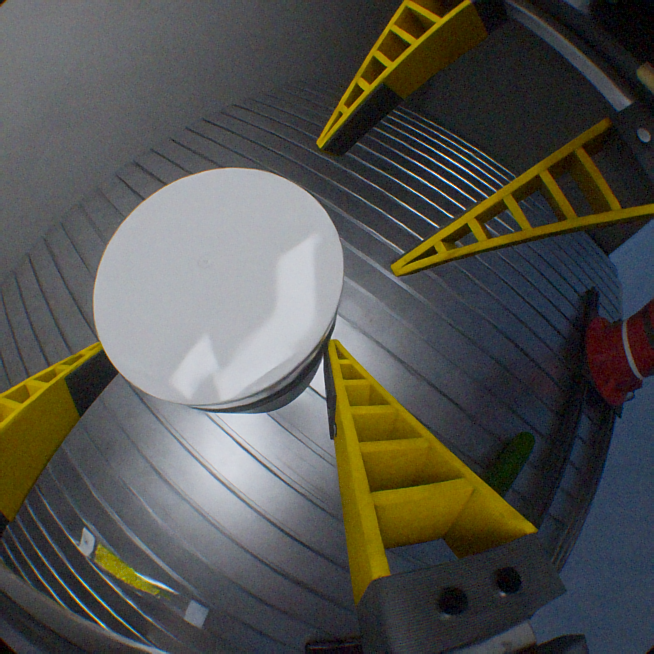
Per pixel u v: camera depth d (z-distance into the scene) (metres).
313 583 0.275
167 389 0.070
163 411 0.339
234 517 0.300
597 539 0.831
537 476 0.362
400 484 0.053
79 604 0.168
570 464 0.386
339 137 0.093
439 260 0.077
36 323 0.344
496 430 0.389
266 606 0.250
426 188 0.580
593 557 0.759
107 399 0.329
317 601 0.263
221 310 0.080
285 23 0.652
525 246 0.564
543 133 1.890
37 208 0.434
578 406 0.390
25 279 0.369
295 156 0.566
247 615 0.239
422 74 0.072
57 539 0.214
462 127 2.430
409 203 0.549
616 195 1.729
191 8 0.381
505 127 2.121
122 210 0.459
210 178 0.095
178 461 0.317
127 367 0.070
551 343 0.469
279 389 0.090
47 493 0.243
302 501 0.322
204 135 0.576
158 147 0.546
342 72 1.136
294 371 0.081
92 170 0.534
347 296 0.444
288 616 0.250
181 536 0.276
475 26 0.050
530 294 0.507
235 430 0.346
